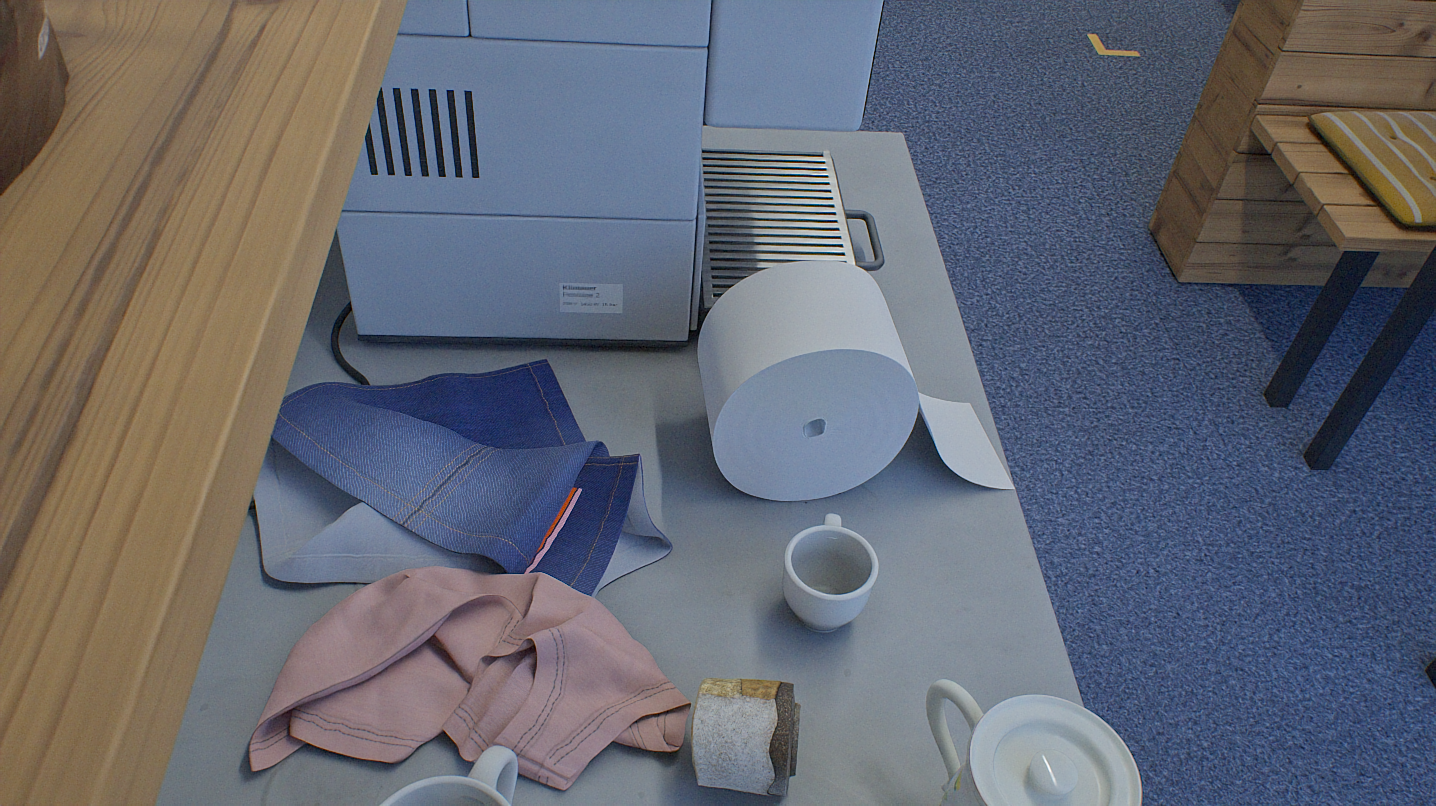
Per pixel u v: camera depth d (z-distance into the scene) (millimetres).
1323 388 2412
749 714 654
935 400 933
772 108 802
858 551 764
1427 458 2282
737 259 986
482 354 943
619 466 811
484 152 813
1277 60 2240
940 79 3257
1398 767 1776
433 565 776
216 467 252
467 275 889
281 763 676
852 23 760
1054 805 575
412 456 812
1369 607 1999
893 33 3441
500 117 794
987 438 916
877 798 689
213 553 249
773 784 653
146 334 280
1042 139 3060
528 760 674
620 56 767
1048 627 789
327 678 690
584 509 808
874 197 1153
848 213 1071
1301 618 1970
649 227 867
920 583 808
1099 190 2900
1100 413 2304
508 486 810
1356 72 2268
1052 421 2277
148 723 216
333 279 997
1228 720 1813
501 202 844
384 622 725
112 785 201
